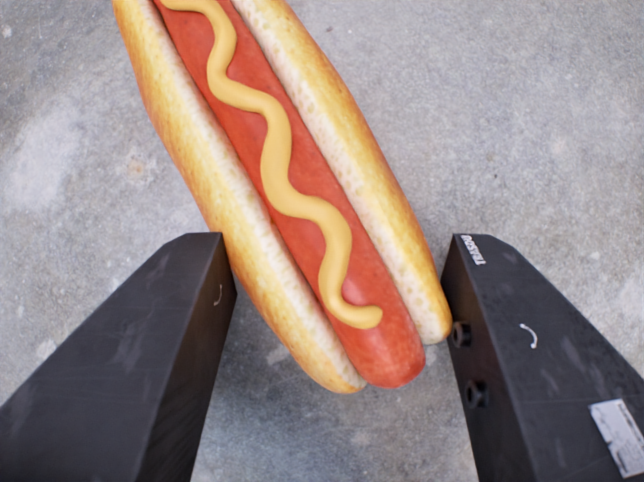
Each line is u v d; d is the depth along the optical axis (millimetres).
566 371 63
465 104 135
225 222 94
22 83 137
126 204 136
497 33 135
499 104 135
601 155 134
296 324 92
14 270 136
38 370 66
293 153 89
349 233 84
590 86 135
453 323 94
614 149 134
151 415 60
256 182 95
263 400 134
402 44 136
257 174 93
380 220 90
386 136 135
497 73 135
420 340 92
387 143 135
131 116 136
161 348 70
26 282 136
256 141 90
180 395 70
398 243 90
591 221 134
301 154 90
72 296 136
